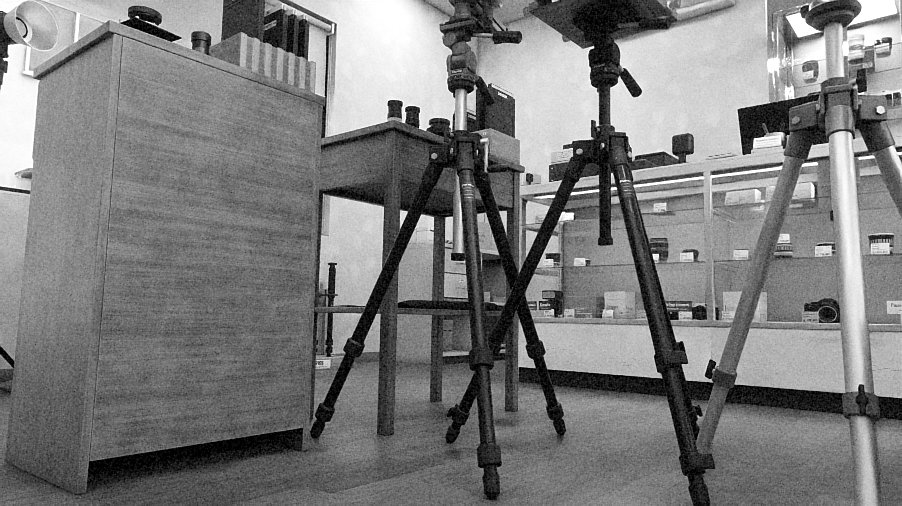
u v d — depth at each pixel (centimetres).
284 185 135.4
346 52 395.1
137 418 109.2
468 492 106.4
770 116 243.7
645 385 252.9
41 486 106.2
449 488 108.6
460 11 146.9
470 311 118.9
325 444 143.2
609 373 260.3
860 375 82.9
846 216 92.8
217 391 120.9
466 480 114.1
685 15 392.7
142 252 111.3
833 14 106.5
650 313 115.2
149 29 119.6
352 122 395.8
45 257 120.1
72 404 105.6
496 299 436.2
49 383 112.8
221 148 124.3
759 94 365.7
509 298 144.6
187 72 119.7
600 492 108.1
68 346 109.1
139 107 112.3
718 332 234.6
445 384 273.0
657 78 406.1
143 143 112.5
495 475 103.3
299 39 145.1
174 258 115.7
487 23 157.7
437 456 133.0
